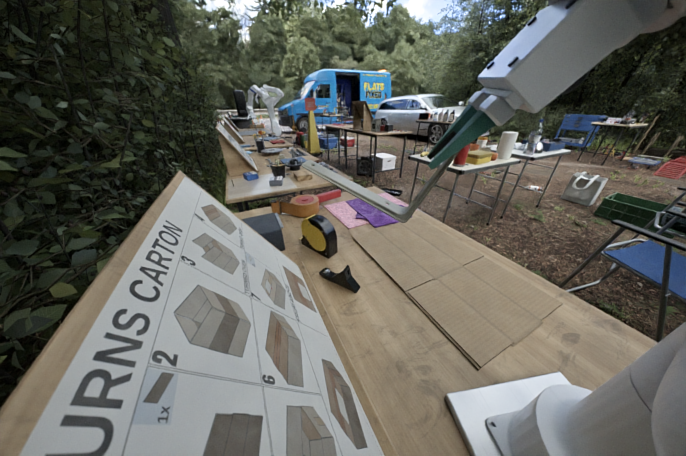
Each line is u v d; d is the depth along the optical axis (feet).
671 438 0.256
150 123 4.750
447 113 13.869
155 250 0.563
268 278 1.056
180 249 0.653
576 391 0.745
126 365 0.335
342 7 131.524
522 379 0.999
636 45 16.465
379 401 0.973
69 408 0.253
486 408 0.904
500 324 1.278
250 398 0.486
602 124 13.834
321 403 0.692
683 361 0.308
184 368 0.410
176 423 0.336
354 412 0.820
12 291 1.893
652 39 16.375
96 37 4.363
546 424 0.669
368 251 1.939
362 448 0.696
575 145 18.763
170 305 0.484
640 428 0.458
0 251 1.403
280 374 0.630
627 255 3.655
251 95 10.763
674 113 17.411
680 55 14.946
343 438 0.654
